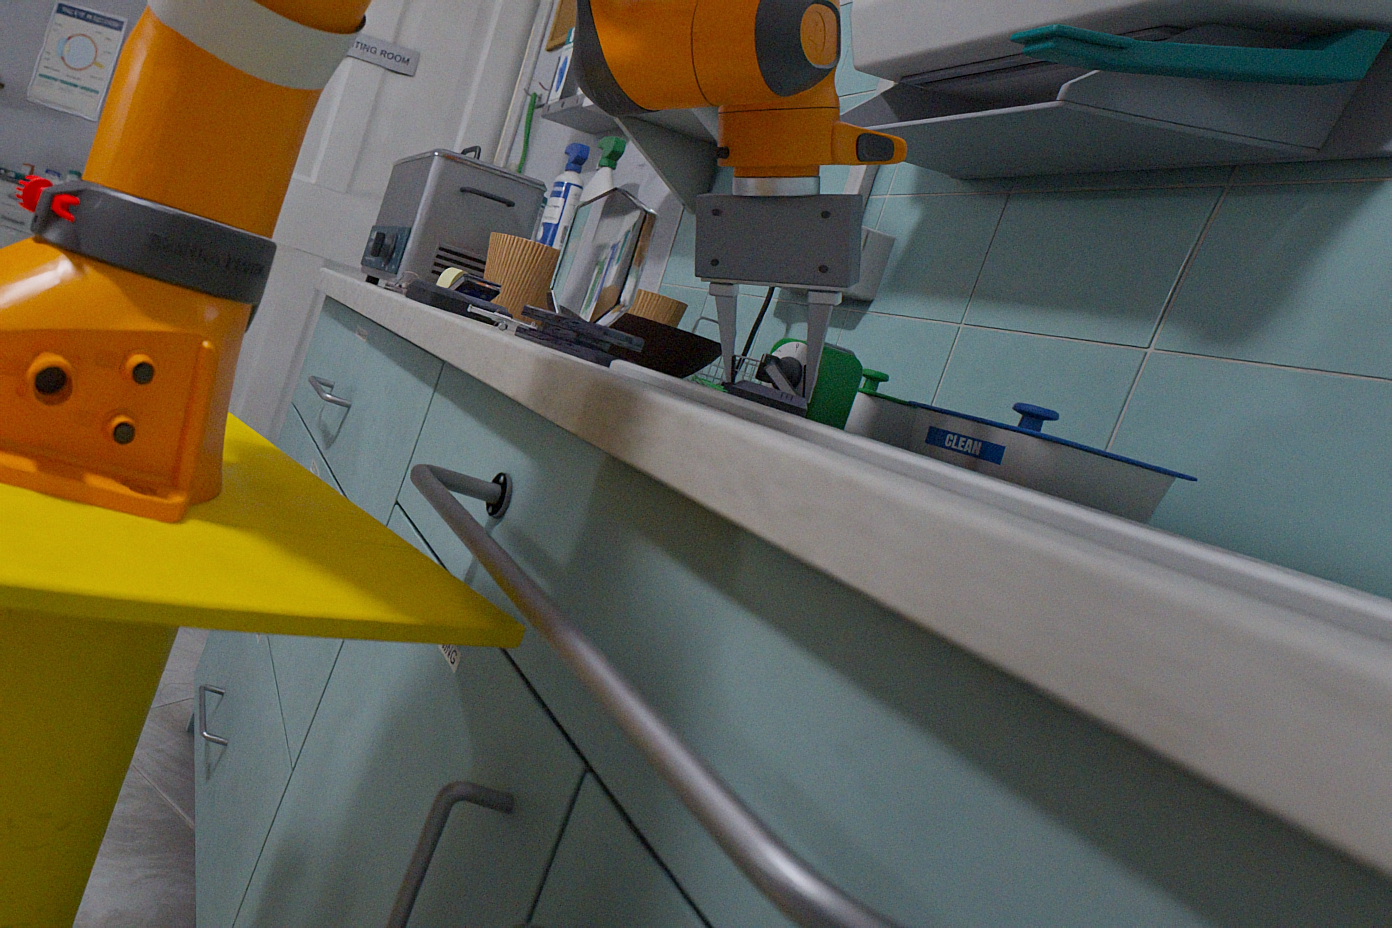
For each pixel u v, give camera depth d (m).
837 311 1.002
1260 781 0.173
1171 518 0.653
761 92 0.594
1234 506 0.629
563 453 0.501
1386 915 0.175
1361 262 0.619
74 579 0.307
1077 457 0.618
